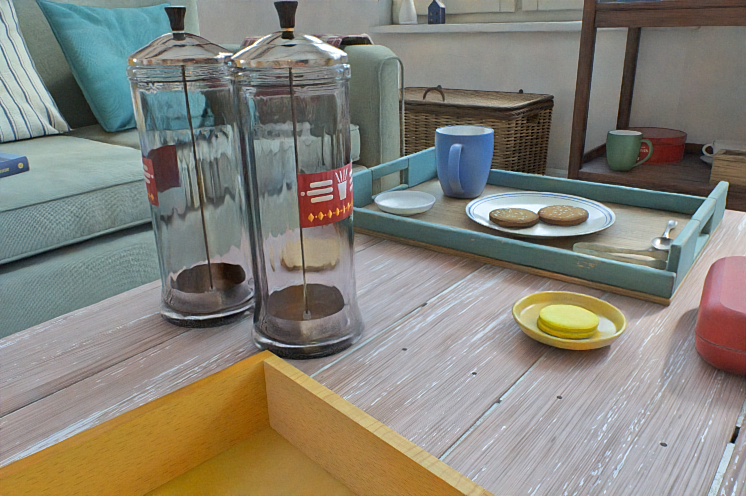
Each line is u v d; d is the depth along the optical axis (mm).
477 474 385
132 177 1159
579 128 1649
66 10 1553
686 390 464
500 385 477
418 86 2487
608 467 388
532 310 572
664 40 1861
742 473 380
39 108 1495
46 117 1510
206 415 389
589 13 1547
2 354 544
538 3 2138
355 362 515
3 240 991
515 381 483
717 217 766
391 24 2584
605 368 496
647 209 864
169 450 376
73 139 1473
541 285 652
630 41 1858
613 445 408
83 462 338
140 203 1171
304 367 509
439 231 739
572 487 373
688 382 474
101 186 1108
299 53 442
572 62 2059
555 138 2175
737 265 552
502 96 2073
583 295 579
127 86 1586
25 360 533
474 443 413
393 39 2499
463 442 414
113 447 348
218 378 391
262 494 368
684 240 596
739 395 456
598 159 1809
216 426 397
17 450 419
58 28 1541
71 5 1580
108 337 568
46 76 1661
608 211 805
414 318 587
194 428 385
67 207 1065
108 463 349
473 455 402
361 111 1669
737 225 816
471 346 535
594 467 389
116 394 480
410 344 541
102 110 1538
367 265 717
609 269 621
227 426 403
